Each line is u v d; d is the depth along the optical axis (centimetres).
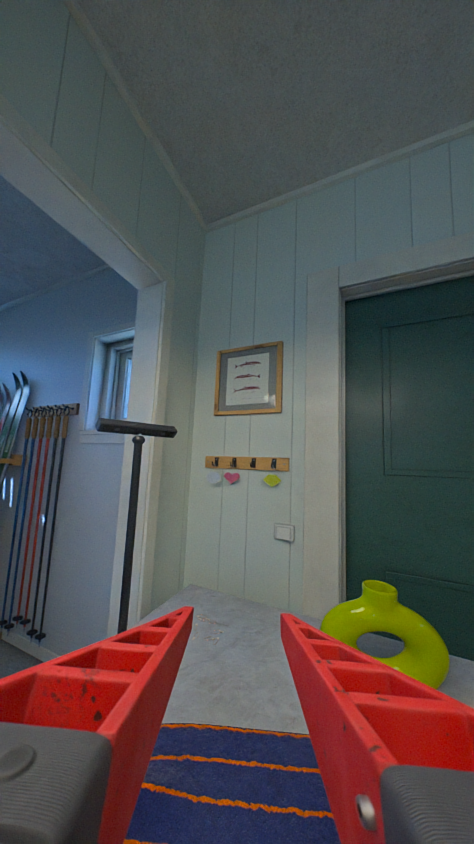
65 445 141.3
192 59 68.9
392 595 45.7
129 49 67.6
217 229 116.7
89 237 73.3
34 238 127.4
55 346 155.9
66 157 60.1
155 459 85.7
